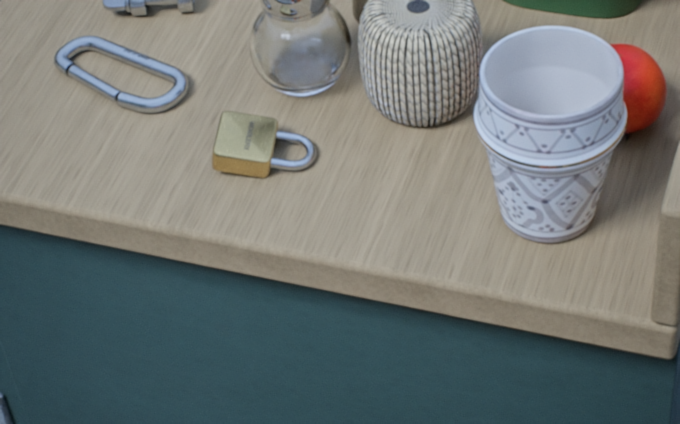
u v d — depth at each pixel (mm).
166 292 1071
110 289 1089
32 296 1124
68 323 1133
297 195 1002
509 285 939
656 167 994
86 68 1100
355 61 1083
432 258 958
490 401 1041
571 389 1006
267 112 1056
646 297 925
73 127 1060
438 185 998
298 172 1016
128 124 1058
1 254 1101
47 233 1034
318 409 1109
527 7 1104
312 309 1033
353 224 981
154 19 1130
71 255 1076
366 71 1017
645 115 990
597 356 976
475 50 1004
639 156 1002
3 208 1029
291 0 1003
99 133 1054
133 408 1184
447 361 1026
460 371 1029
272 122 1026
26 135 1058
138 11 1124
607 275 938
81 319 1125
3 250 1097
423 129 1033
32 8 1149
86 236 1022
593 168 908
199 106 1065
